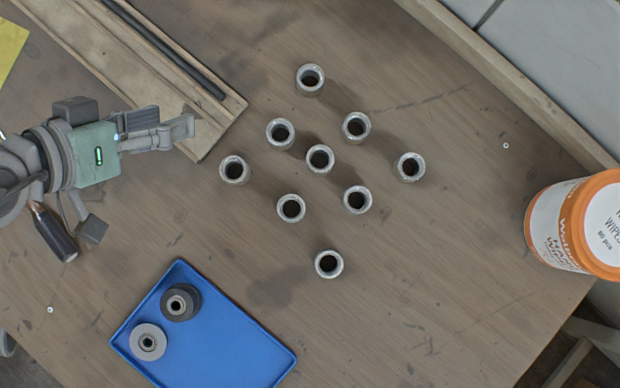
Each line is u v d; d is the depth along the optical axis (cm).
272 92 91.3
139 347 87.6
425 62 91.2
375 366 89.3
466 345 89.3
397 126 90.9
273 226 90.4
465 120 90.8
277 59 91.5
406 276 89.9
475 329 89.4
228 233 90.4
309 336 89.6
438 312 89.6
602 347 149.9
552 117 84.7
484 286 89.7
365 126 87.1
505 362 89.1
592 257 71.0
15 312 90.2
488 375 89.1
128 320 88.3
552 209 79.0
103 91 91.6
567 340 173.9
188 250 90.4
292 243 90.3
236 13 91.9
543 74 81.9
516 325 89.4
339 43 91.5
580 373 173.4
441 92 91.0
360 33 91.5
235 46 91.6
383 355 89.4
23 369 175.2
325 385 89.3
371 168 90.6
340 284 89.9
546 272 89.7
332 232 90.3
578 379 173.3
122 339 89.6
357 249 90.1
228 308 89.6
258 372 89.2
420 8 86.9
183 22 91.9
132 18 89.9
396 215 90.3
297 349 89.6
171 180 90.9
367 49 91.4
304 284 90.0
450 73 91.1
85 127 62.9
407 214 90.3
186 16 91.9
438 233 90.1
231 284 90.1
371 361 89.4
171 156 91.0
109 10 91.1
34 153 58.9
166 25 91.9
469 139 90.7
